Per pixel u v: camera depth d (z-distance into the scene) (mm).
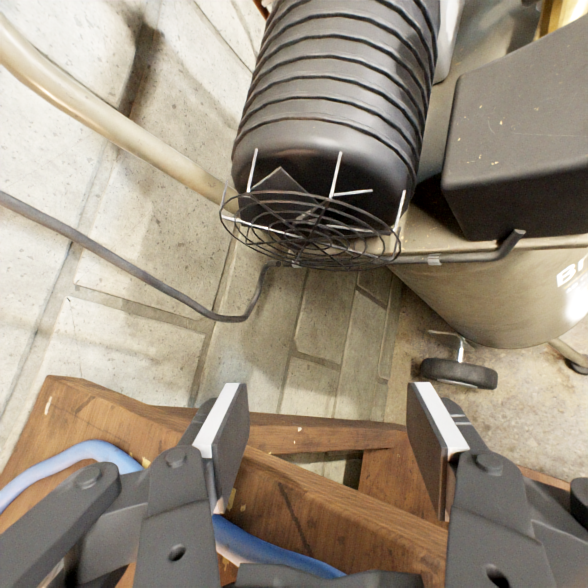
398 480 772
